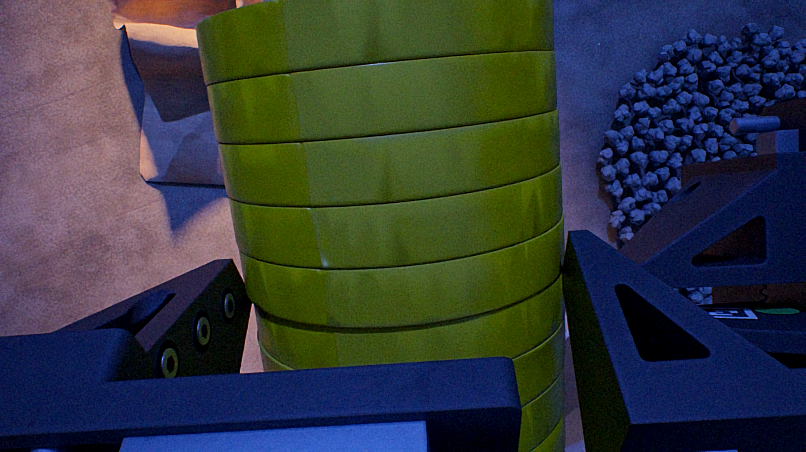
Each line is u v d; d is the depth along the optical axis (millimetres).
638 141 403
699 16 428
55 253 376
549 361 129
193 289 113
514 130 109
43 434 73
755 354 96
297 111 103
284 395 73
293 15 98
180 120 379
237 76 108
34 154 377
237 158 116
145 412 74
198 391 75
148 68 359
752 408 90
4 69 378
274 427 72
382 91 99
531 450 129
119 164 382
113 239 380
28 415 75
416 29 97
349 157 102
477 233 108
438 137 102
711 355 97
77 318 375
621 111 405
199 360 107
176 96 386
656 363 97
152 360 90
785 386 92
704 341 99
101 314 105
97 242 379
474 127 104
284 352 125
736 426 91
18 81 378
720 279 139
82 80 382
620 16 422
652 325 109
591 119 416
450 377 72
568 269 126
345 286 109
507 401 69
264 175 111
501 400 69
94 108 382
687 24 427
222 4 390
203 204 386
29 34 380
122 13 367
